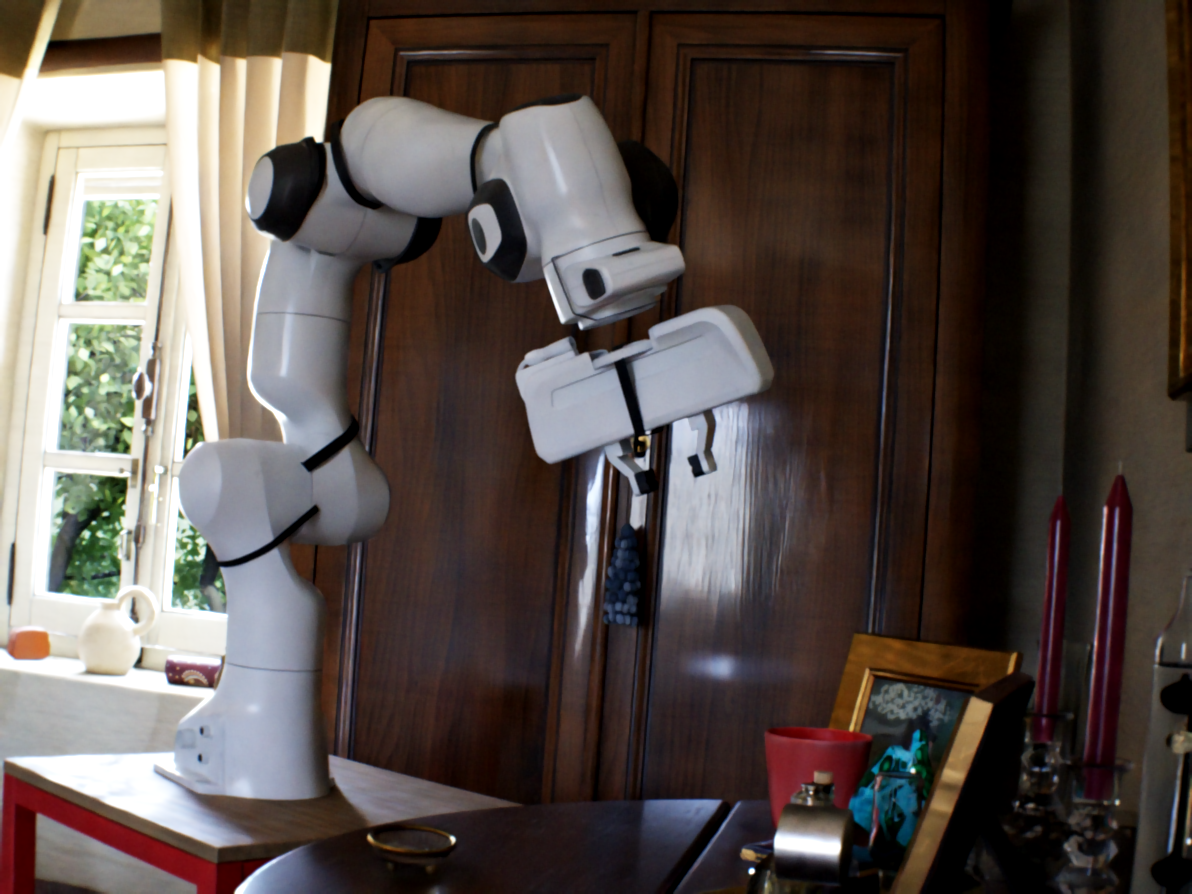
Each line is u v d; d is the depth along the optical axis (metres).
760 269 2.203
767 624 2.153
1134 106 1.855
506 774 2.221
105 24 3.164
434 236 1.538
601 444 1.119
